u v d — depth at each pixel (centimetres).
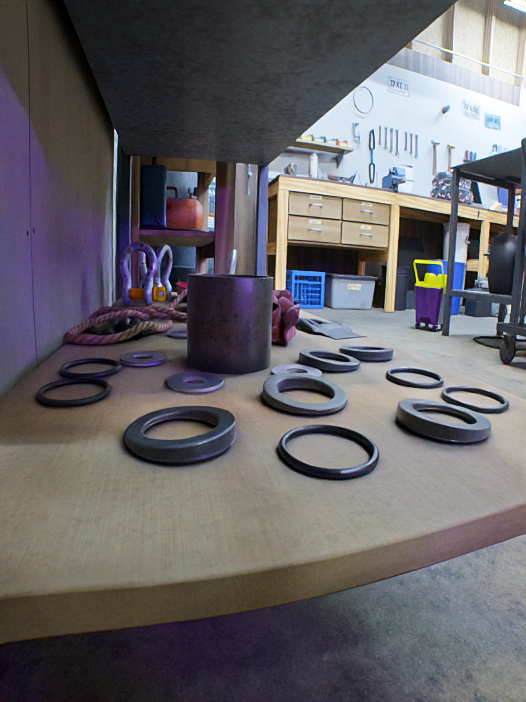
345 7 50.5
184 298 111.4
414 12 50.0
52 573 13.7
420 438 28.0
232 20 55.0
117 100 84.9
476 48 420.4
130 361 43.9
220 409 29.2
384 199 333.6
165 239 187.4
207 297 41.8
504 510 19.1
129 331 56.0
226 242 165.2
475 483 21.7
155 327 61.3
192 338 44.0
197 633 37.4
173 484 20.9
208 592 14.7
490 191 440.3
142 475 21.6
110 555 15.1
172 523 17.6
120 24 55.5
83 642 34.8
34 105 52.3
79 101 79.6
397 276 367.3
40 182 56.6
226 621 39.2
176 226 213.3
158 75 73.3
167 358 48.3
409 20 51.9
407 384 40.8
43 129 56.8
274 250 329.9
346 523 18.3
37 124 54.0
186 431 27.8
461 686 32.0
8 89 43.3
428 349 191.6
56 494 18.8
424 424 27.8
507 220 239.8
